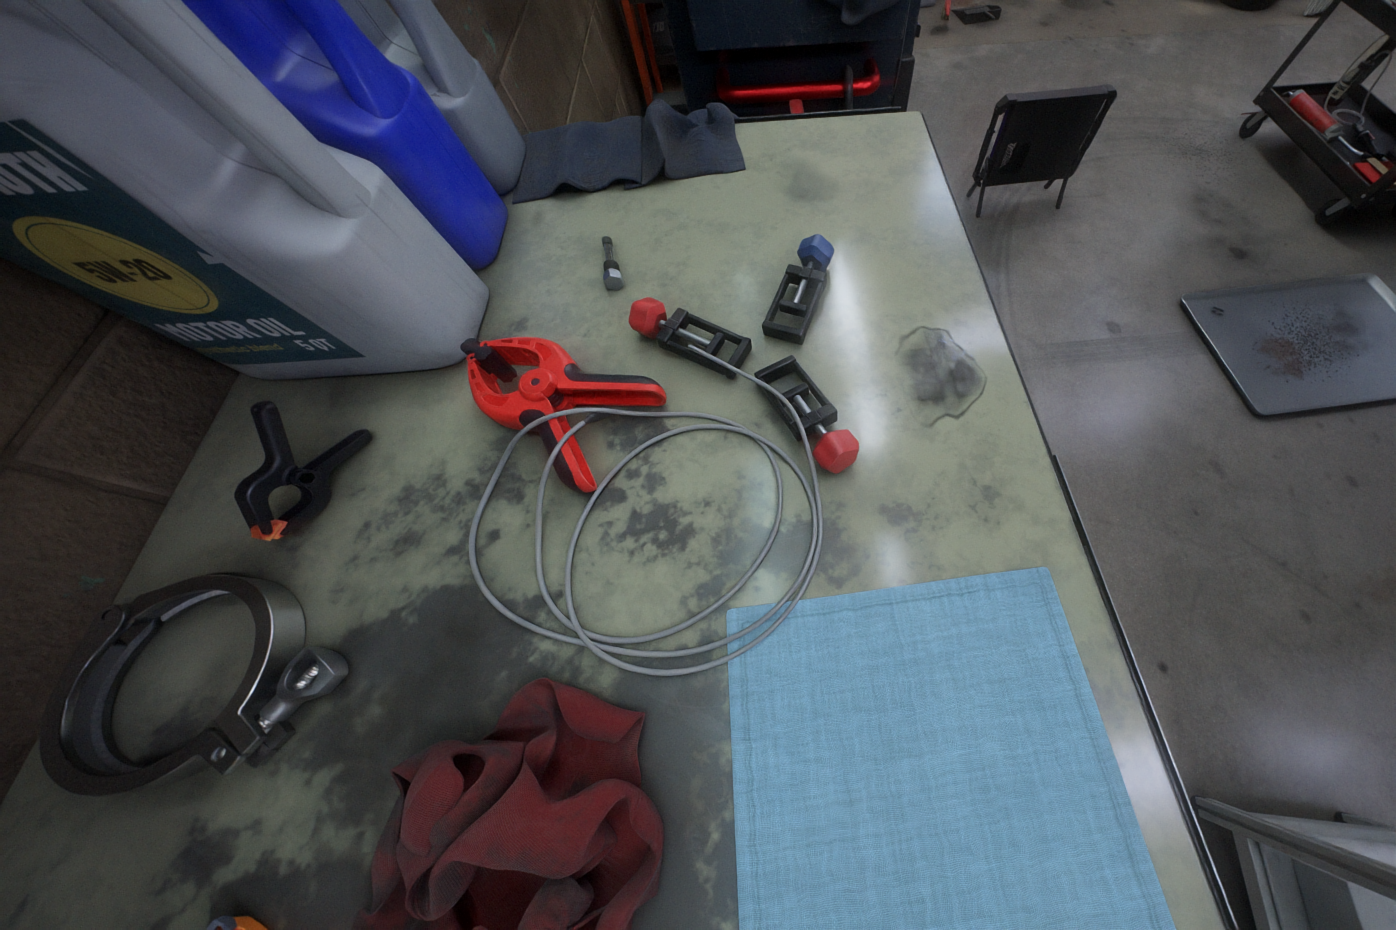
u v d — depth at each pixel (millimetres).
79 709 273
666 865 248
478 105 449
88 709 276
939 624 301
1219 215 1889
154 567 323
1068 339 1607
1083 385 1520
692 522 334
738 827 255
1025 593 309
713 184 508
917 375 390
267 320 325
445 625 304
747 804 259
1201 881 244
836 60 763
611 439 366
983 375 390
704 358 379
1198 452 1407
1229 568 1250
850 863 247
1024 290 1712
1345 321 1629
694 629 302
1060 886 242
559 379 348
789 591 308
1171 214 1894
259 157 263
